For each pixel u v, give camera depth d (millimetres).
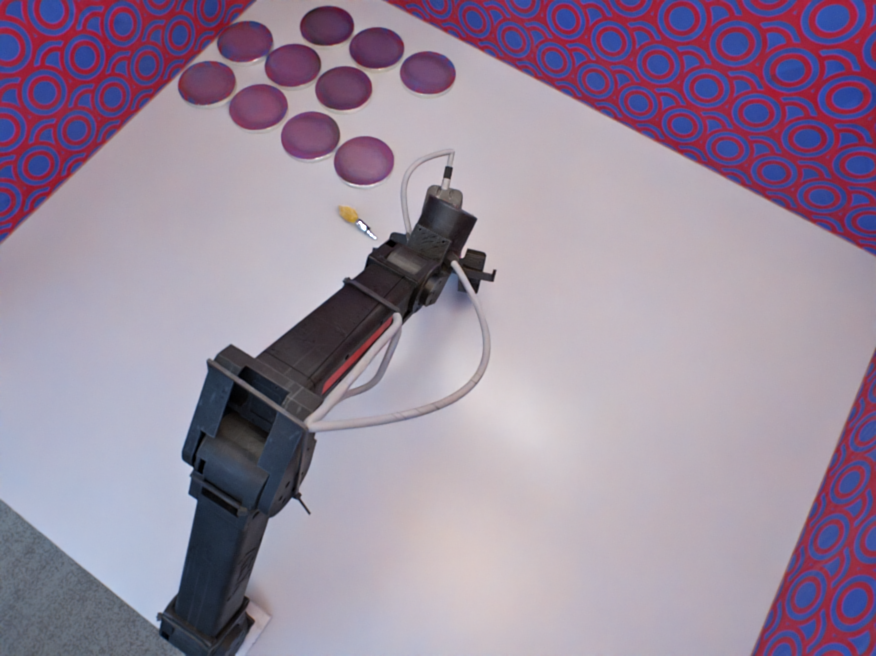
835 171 802
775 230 891
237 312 826
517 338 821
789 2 662
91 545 715
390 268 547
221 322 820
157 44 902
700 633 695
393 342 512
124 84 890
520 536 729
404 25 1020
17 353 798
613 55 856
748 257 873
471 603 701
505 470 757
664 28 776
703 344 823
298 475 431
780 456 770
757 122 810
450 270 646
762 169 869
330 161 917
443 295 841
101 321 817
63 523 723
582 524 735
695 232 886
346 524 730
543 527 733
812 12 657
